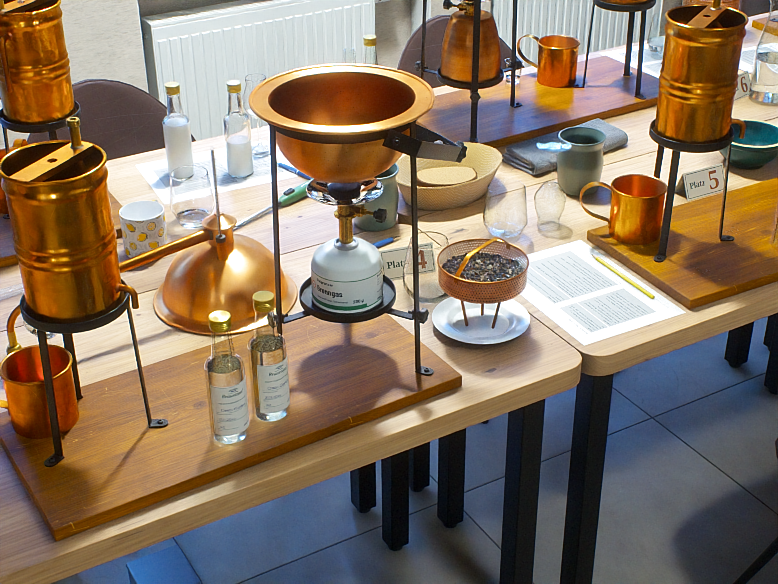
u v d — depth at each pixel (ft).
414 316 5.842
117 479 5.302
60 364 5.696
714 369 10.452
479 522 8.773
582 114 8.898
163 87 11.467
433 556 8.470
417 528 8.722
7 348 6.099
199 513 5.276
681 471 9.258
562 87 9.378
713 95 6.515
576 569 7.224
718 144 6.661
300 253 7.219
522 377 6.069
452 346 6.321
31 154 5.103
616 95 9.220
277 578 8.298
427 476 9.010
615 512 8.856
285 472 5.436
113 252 5.123
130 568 7.895
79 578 8.320
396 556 8.473
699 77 6.473
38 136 8.584
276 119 5.256
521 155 8.187
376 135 5.231
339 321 5.809
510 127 8.699
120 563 8.441
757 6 11.609
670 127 6.689
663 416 9.867
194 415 5.705
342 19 12.140
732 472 9.244
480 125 8.737
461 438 8.311
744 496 9.003
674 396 10.110
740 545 8.548
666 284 6.742
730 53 6.428
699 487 9.094
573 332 6.427
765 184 7.834
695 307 6.631
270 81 5.659
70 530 5.067
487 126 8.720
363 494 8.740
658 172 7.208
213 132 11.946
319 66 5.814
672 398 10.086
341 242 5.832
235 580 8.285
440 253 6.351
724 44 6.375
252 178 8.139
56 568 5.008
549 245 7.279
